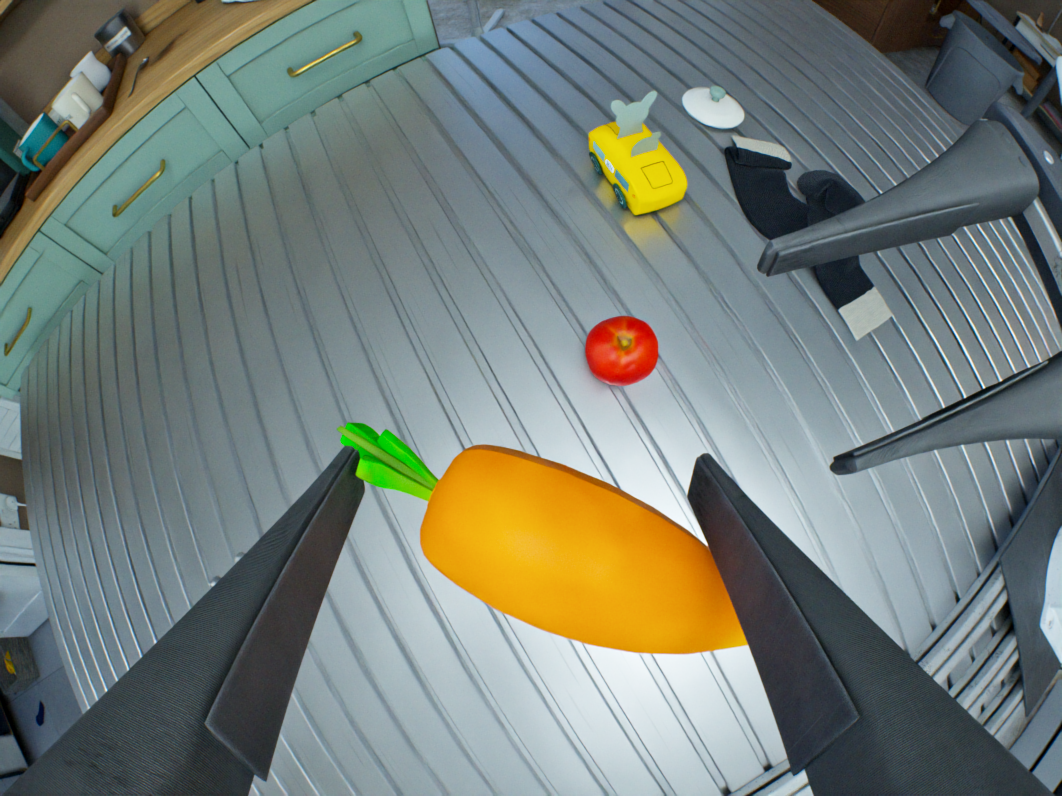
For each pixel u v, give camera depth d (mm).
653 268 462
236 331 497
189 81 470
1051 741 485
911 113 513
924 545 362
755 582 81
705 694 356
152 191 595
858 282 436
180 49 466
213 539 430
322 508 91
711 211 475
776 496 396
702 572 104
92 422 487
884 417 403
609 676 370
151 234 576
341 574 412
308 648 397
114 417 484
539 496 103
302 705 385
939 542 364
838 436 403
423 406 446
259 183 552
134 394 488
